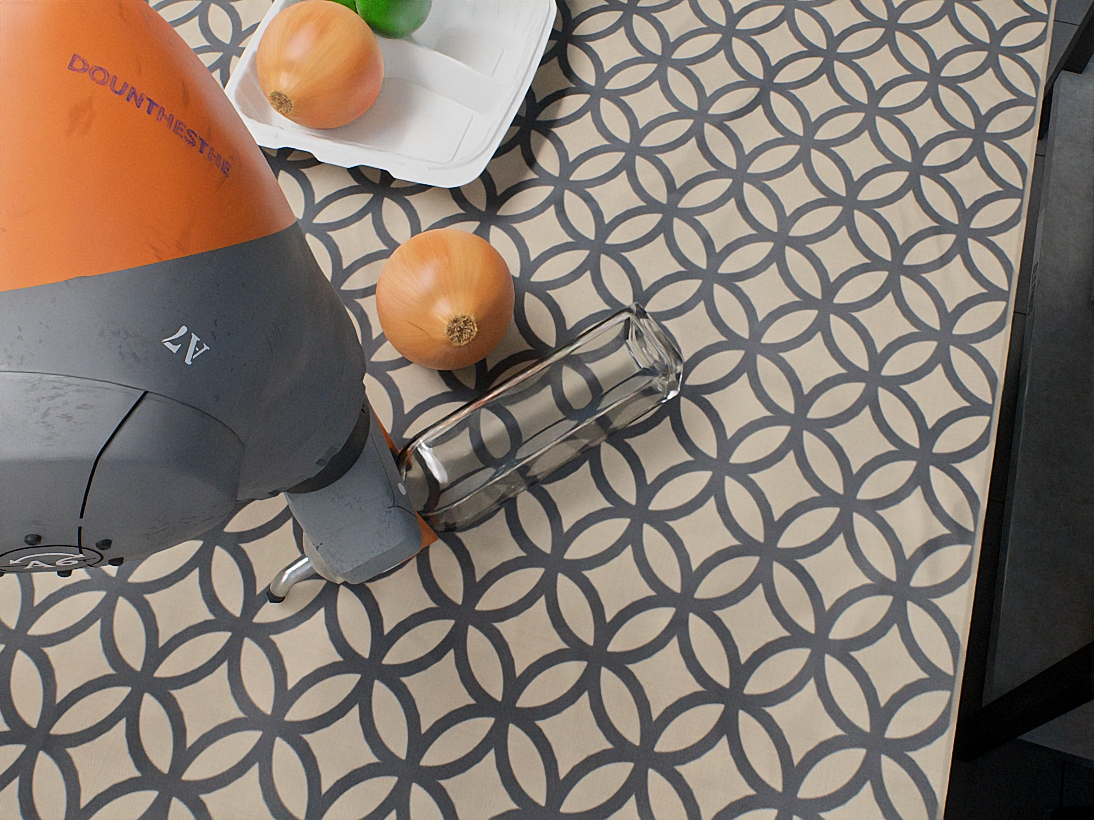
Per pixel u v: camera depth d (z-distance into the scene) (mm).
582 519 604
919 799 537
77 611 577
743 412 636
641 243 691
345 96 679
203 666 565
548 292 673
